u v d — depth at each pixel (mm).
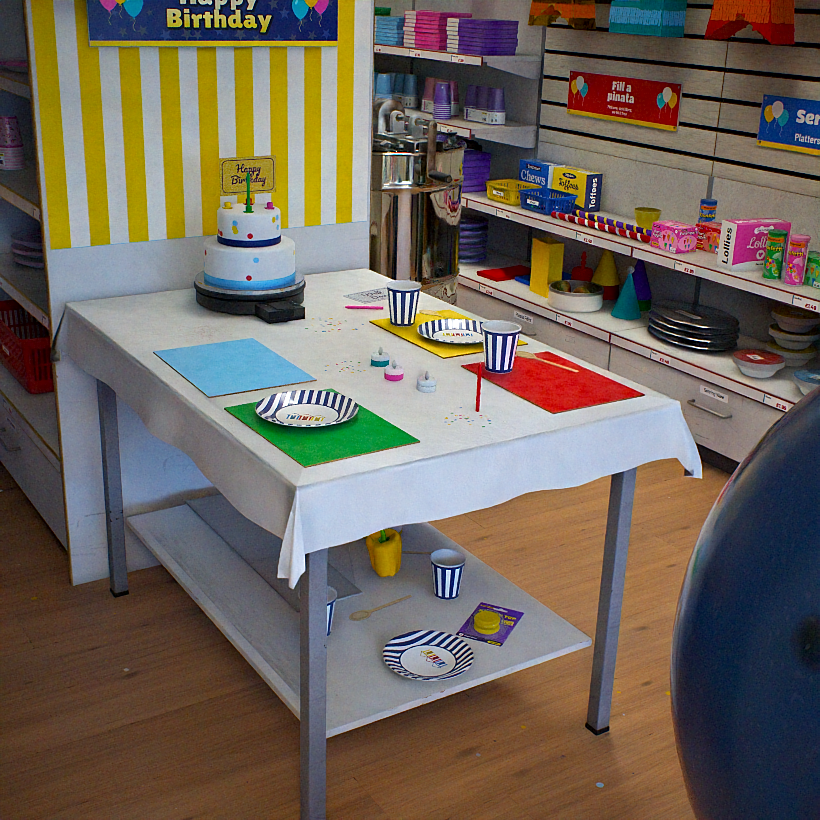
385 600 2486
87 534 2908
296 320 2582
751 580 253
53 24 2482
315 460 1826
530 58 4688
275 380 2181
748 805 246
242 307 2586
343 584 2536
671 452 2176
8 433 3295
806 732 230
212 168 2780
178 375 2205
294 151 2883
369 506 1826
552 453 2010
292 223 2943
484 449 1926
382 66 5751
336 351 2377
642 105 4273
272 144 2845
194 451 2079
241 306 2585
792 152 3748
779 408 3446
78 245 2663
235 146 2794
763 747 240
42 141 2546
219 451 1974
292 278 2662
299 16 2744
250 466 1875
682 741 279
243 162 2590
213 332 2475
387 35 5159
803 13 3626
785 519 251
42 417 3098
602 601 2322
